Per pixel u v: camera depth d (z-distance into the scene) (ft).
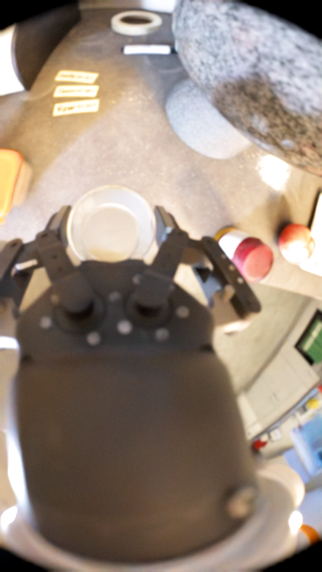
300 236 0.920
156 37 0.327
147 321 0.214
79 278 0.205
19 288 0.280
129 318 0.213
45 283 4.005
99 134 0.691
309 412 5.310
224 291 0.271
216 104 0.295
